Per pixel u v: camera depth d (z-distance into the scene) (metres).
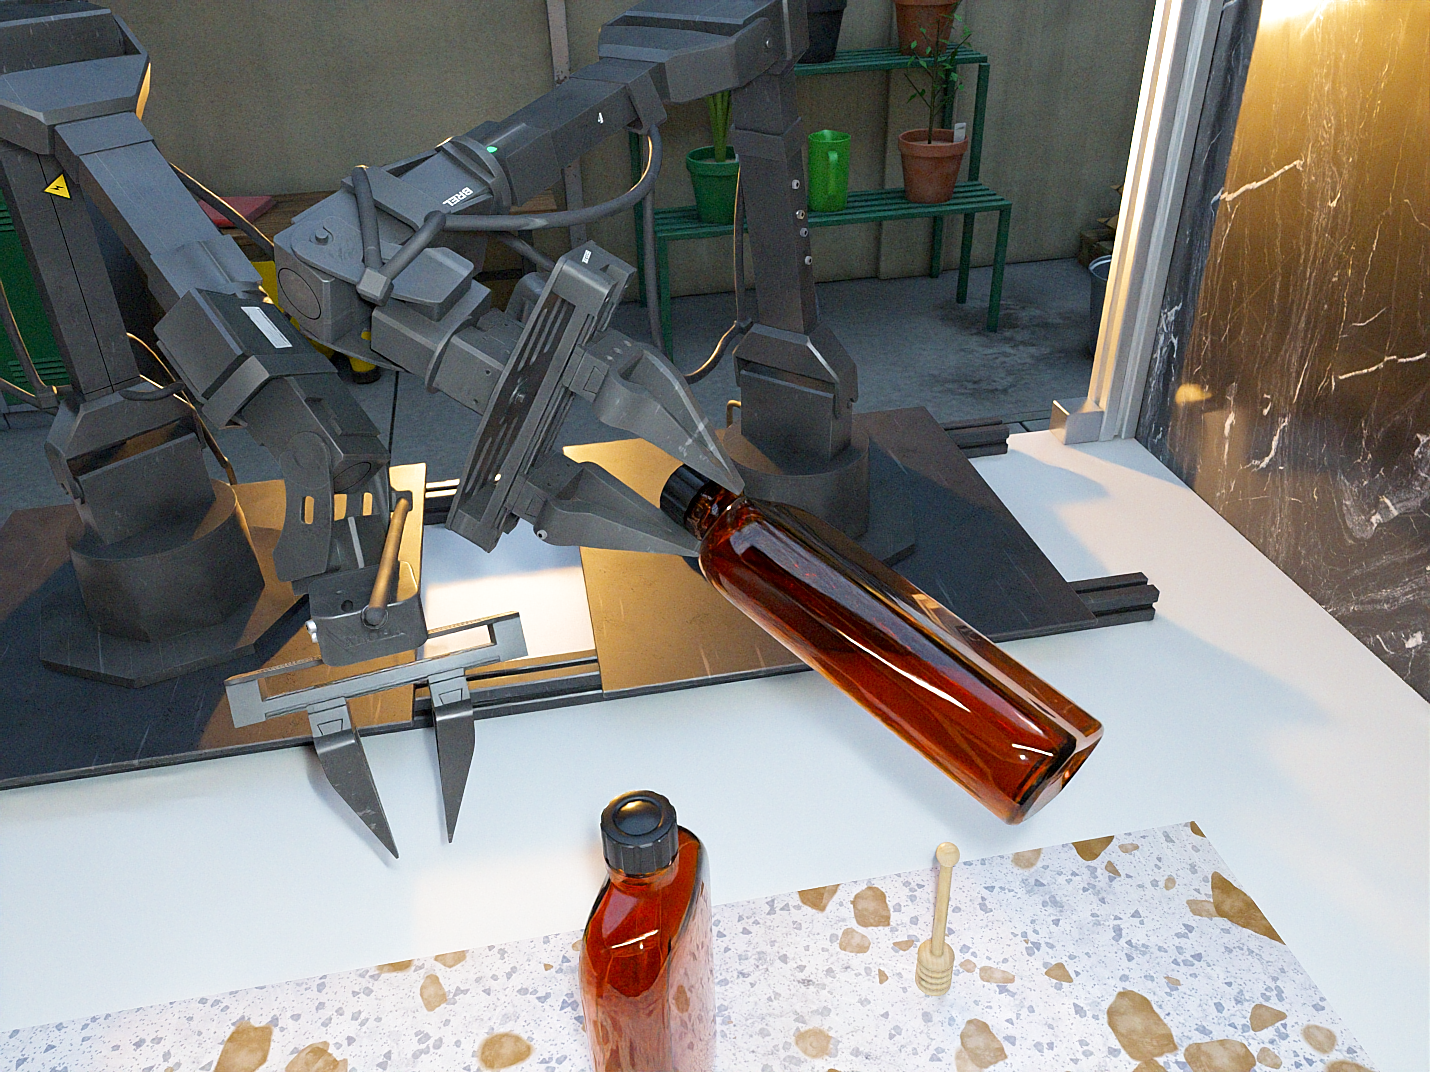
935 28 3.061
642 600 0.879
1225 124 0.948
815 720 0.809
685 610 0.866
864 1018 0.606
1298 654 0.855
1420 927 0.645
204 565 0.831
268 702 0.556
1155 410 1.111
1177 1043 0.588
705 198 2.953
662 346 0.716
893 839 0.713
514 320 0.532
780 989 0.622
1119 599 0.875
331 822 0.739
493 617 0.590
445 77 3.102
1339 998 0.609
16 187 0.689
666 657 0.818
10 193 0.692
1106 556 0.975
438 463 2.689
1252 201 0.926
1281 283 0.904
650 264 0.666
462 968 0.640
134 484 0.817
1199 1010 0.604
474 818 0.738
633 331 3.354
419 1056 0.595
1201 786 0.743
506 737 0.803
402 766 0.782
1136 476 1.090
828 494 0.886
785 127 0.738
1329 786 0.740
